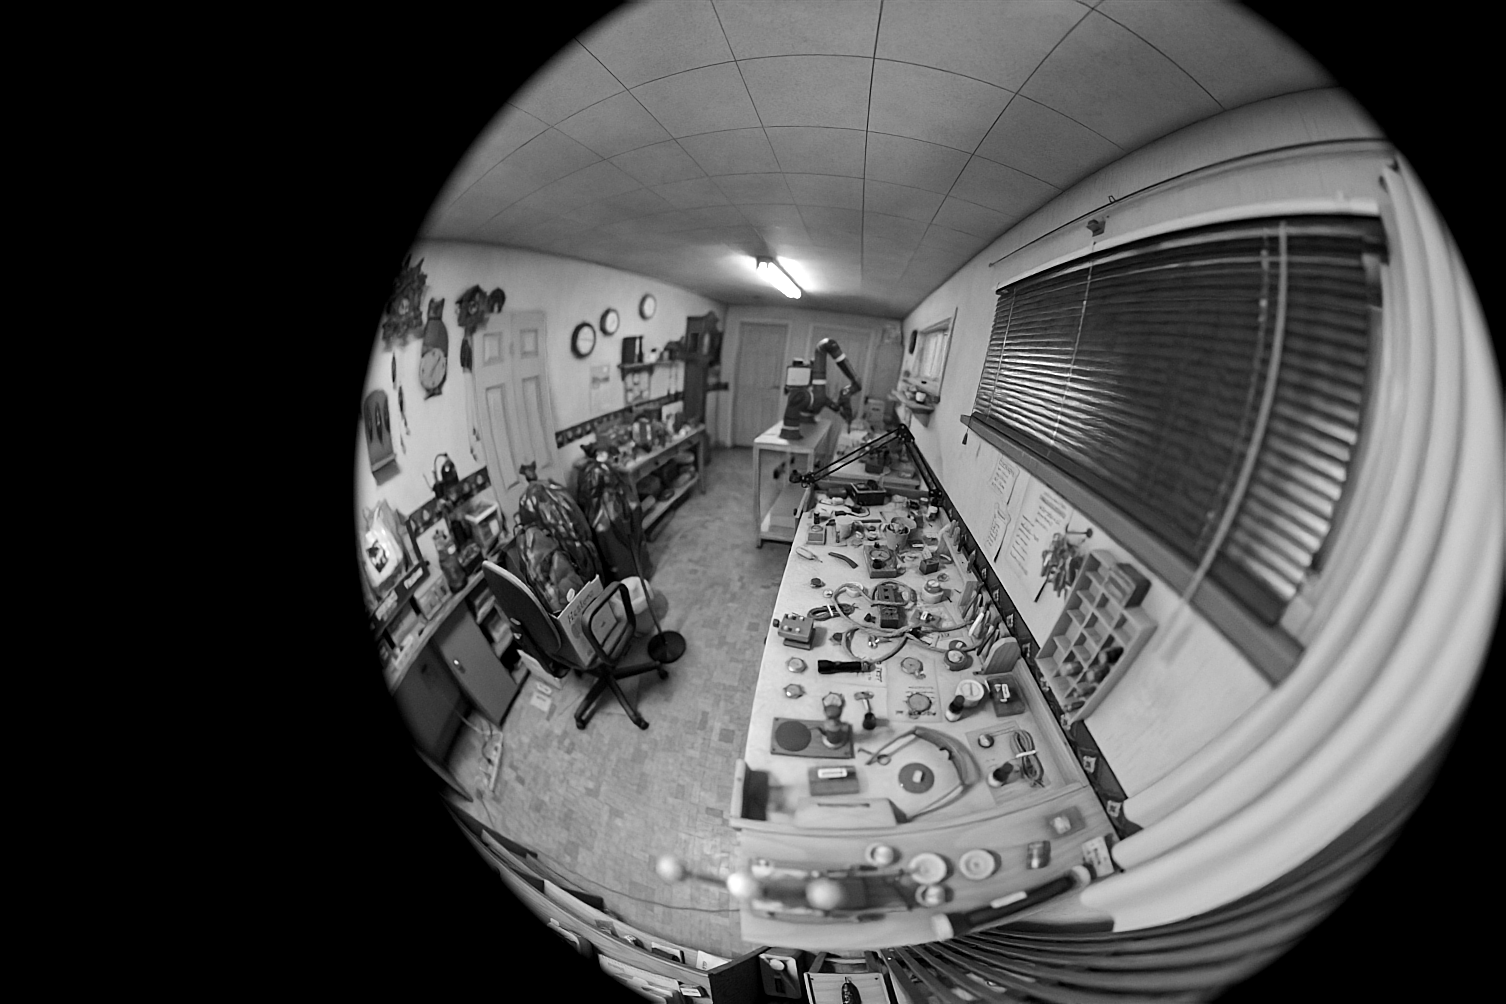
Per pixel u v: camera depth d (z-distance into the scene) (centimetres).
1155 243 36.7
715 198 80.2
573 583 70.7
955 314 170.6
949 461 158.0
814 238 140.5
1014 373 89.4
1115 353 50.9
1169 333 38.6
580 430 149.9
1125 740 40.3
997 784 44.9
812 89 31.8
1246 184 18.4
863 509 145.6
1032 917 34.3
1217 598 27.2
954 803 42.2
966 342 148.9
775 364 440.0
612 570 134.3
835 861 25.7
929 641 82.5
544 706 57.4
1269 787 11.4
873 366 464.6
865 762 46.8
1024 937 21.6
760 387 446.4
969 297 149.9
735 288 274.4
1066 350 65.9
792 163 65.2
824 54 20.8
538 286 67.5
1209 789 18.0
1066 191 66.2
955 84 31.7
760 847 24.1
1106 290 51.4
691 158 48.1
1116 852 23.9
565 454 135.8
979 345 131.5
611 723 77.6
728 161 56.3
